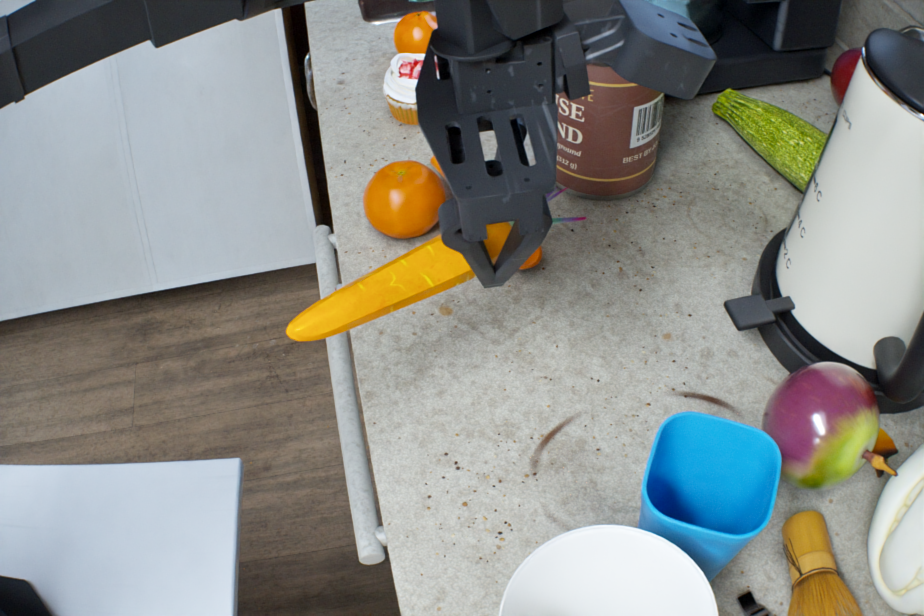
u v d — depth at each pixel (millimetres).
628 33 343
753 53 729
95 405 1633
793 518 411
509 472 470
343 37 855
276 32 1530
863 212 422
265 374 1686
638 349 532
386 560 1379
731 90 693
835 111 734
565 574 343
